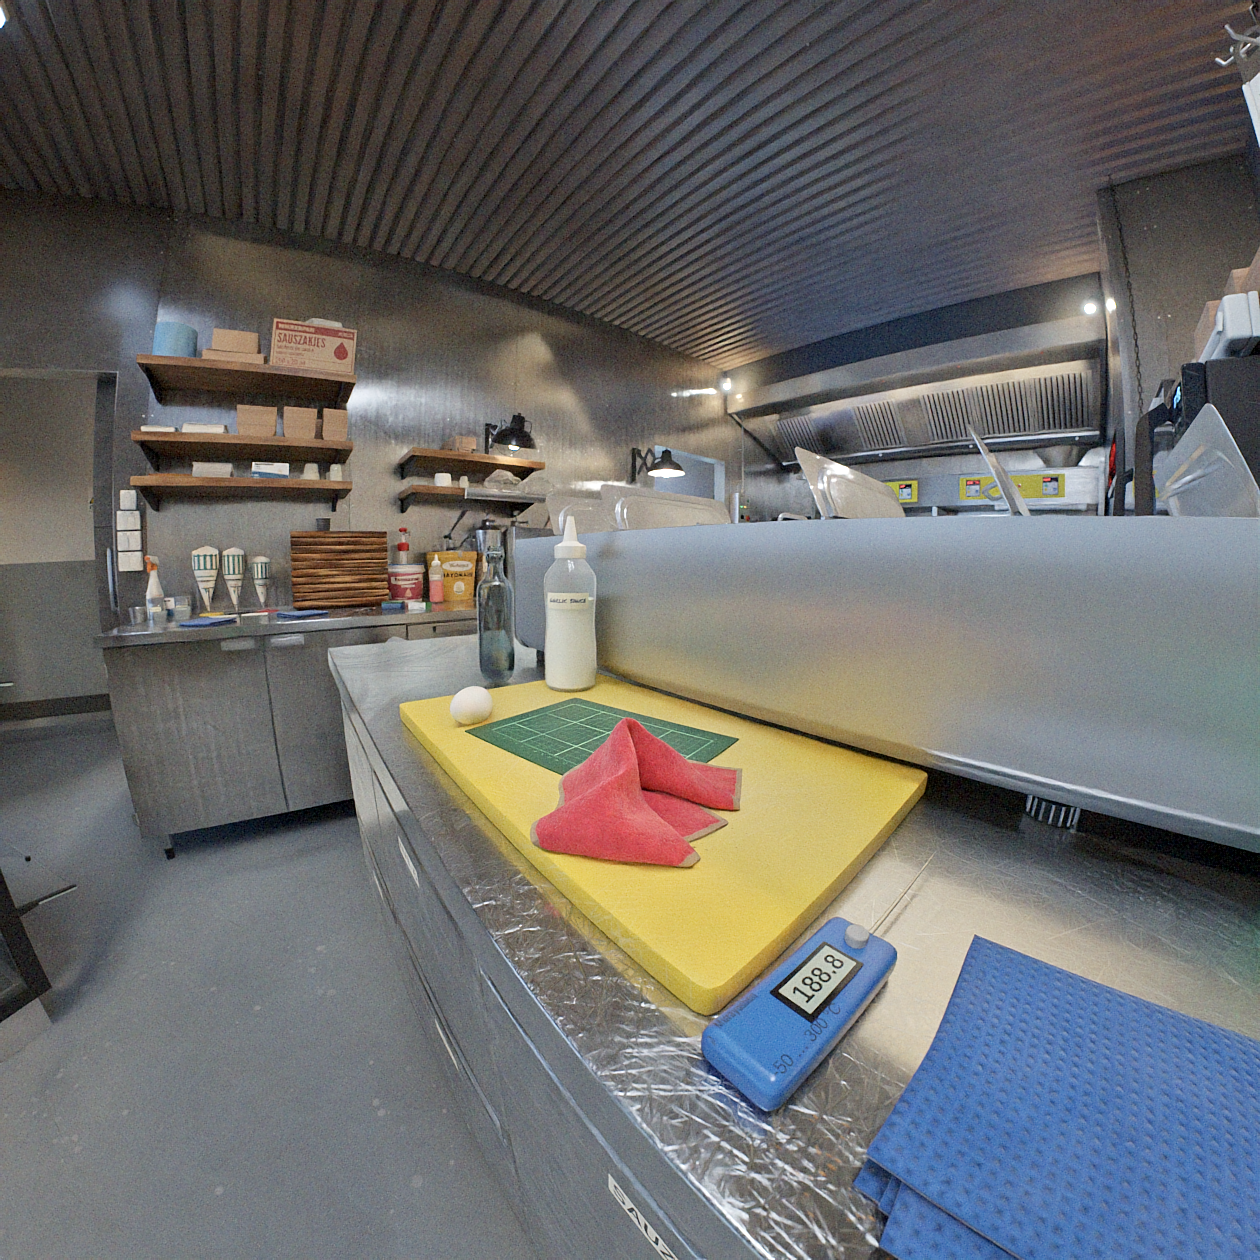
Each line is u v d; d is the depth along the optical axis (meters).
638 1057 0.158
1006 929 0.203
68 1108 0.469
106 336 1.409
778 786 0.369
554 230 2.119
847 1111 0.126
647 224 2.067
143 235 1.404
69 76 0.714
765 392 3.700
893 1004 0.172
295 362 1.756
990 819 0.318
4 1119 0.390
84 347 1.358
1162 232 1.115
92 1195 0.355
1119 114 0.896
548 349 2.887
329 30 0.885
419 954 0.574
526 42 1.041
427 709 0.560
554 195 1.834
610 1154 0.186
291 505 2.077
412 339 2.337
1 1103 0.412
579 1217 0.239
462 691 0.511
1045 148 1.155
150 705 1.238
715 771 0.396
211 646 1.362
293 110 1.151
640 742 0.336
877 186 1.604
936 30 0.851
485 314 2.581
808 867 0.259
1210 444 0.223
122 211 1.316
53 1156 0.380
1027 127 1.094
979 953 0.178
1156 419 0.491
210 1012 0.799
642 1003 0.186
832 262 2.242
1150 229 1.148
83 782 1.697
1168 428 0.484
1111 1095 0.096
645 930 0.213
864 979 0.171
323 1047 0.791
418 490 2.189
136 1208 0.369
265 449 1.797
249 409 1.676
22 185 0.999
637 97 1.282
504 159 1.581
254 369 1.636
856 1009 0.159
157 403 1.609
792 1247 0.084
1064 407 2.581
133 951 0.898
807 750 0.442
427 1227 0.479
